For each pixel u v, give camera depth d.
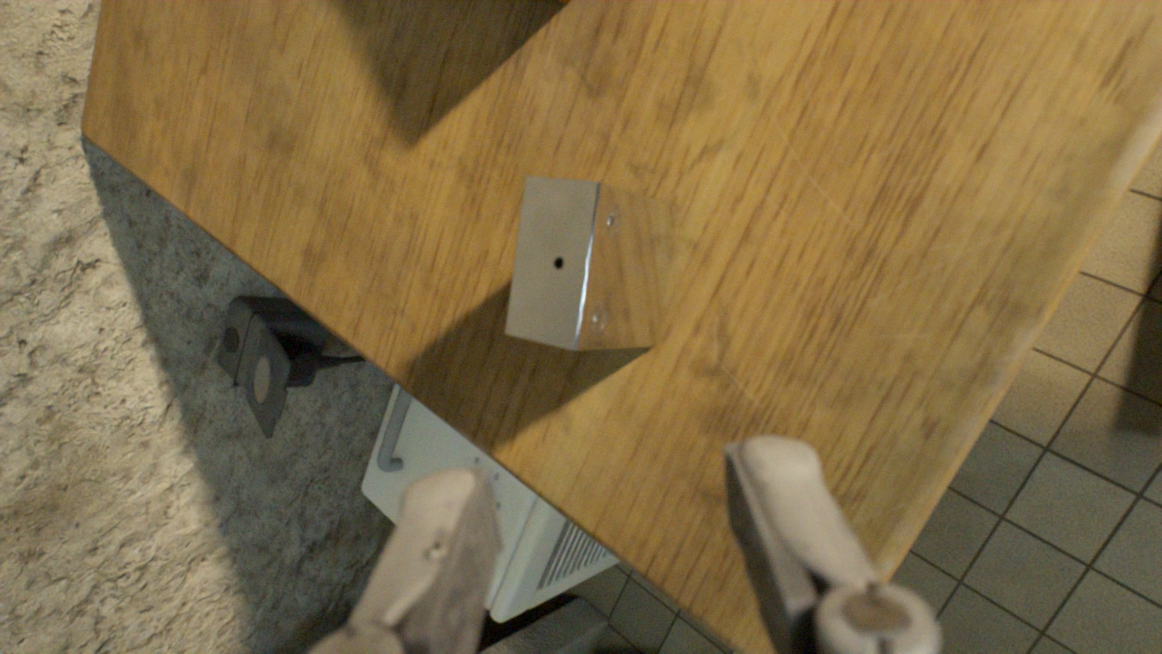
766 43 0.228
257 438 0.781
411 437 0.754
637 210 0.226
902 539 0.212
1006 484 0.875
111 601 0.738
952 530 0.910
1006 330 0.194
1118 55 0.178
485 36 0.295
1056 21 0.185
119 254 0.585
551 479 0.284
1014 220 0.192
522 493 0.671
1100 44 0.180
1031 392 0.857
